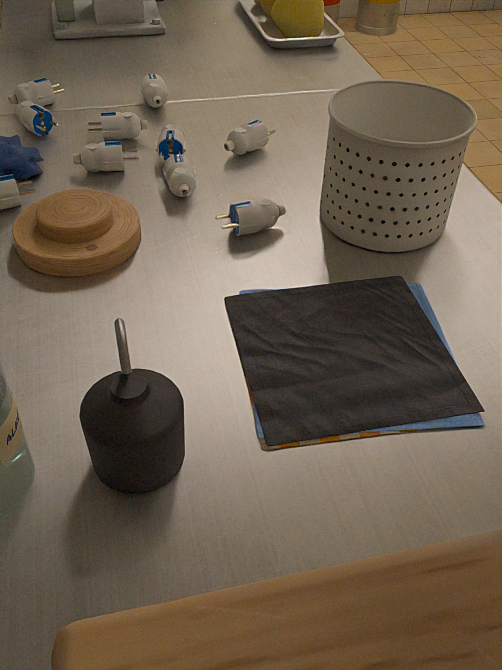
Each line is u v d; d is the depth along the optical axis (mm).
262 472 482
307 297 625
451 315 616
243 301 618
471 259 682
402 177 625
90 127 878
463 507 465
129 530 445
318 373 552
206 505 461
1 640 390
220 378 550
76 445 496
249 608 73
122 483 456
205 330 592
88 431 433
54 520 449
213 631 71
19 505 457
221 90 976
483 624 73
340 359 565
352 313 609
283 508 461
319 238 703
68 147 836
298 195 765
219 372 555
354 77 1025
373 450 499
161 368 556
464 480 482
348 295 628
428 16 4042
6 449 419
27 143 841
